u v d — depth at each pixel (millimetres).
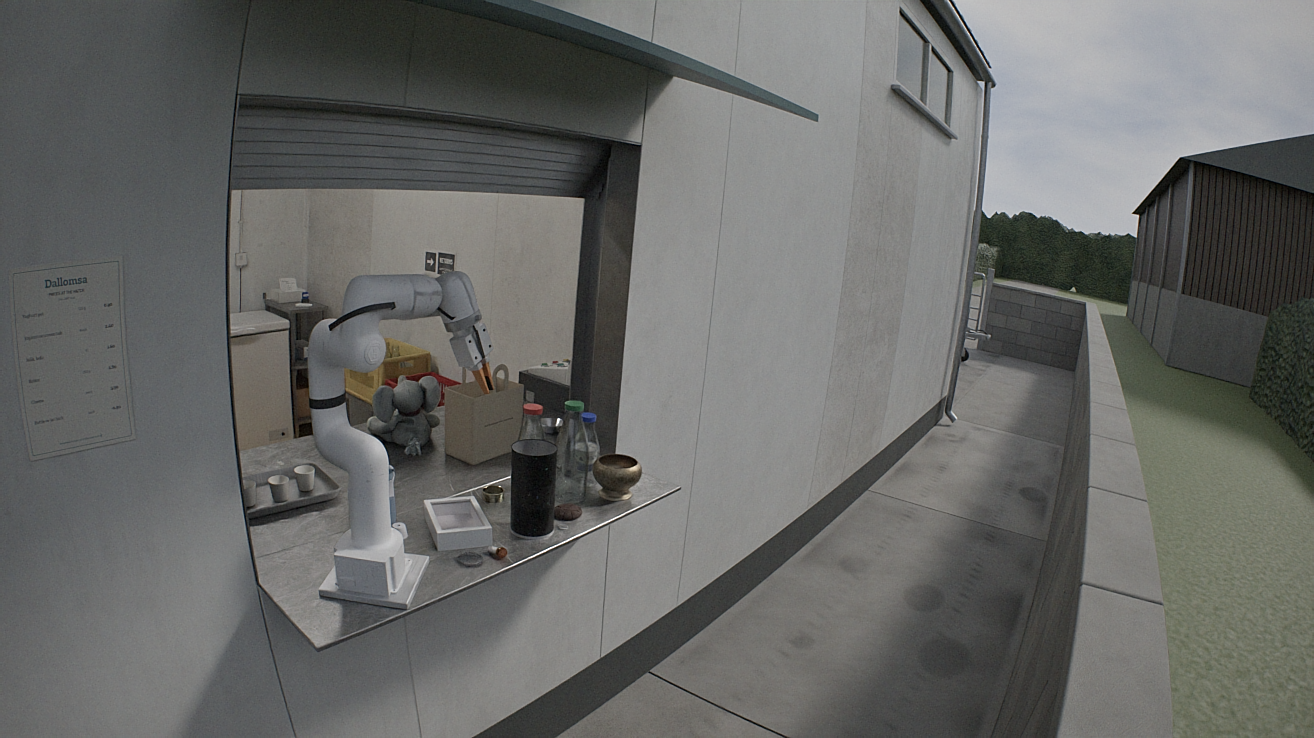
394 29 1099
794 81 2399
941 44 4084
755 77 2166
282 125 1081
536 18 883
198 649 988
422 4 1129
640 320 1935
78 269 728
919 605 3000
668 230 1952
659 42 1727
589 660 2093
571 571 1916
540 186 1723
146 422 875
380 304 1070
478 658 1656
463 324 1272
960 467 4953
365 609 1107
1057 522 3079
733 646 2645
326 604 1095
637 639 2312
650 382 2041
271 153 1102
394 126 1290
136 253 812
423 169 1408
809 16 2404
